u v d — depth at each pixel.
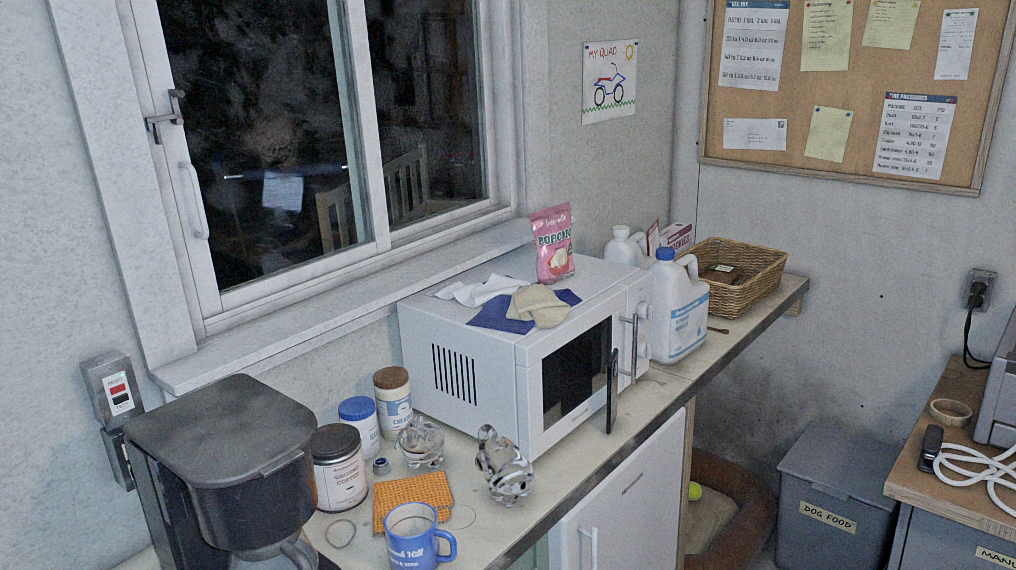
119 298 1.102
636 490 1.571
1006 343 1.603
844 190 2.089
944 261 1.979
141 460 0.967
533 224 1.489
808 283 2.223
